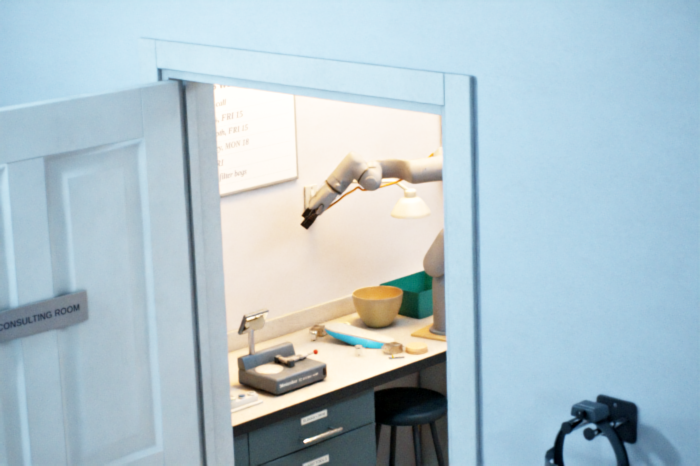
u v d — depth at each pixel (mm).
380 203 6677
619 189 3591
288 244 6374
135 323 4532
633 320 3631
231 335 6219
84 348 4435
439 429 6928
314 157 6400
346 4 4034
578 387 3770
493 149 3808
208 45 4386
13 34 4977
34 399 4353
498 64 3751
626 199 3583
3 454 4322
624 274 3624
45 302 4324
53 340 4364
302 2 4134
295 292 6435
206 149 4660
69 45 4804
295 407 5687
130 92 4403
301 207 6392
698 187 3455
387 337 6244
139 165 4466
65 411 4429
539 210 3750
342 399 5868
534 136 3720
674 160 3482
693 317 3524
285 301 6406
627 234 3599
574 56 3605
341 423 5882
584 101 3610
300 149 6346
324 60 4098
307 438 5780
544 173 3721
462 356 3970
